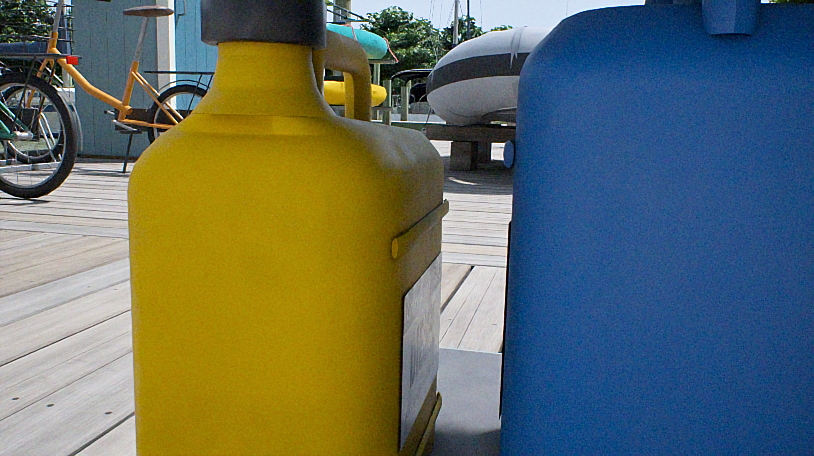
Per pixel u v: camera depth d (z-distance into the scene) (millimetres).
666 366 274
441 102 4176
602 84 267
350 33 8401
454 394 589
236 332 312
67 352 1154
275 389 312
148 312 322
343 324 308
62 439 857
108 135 4958
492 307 1489
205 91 3975
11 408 941
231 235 305
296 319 306
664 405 277
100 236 2148
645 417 279
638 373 278
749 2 255
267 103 306
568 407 289
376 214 311
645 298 273
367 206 305
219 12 306
